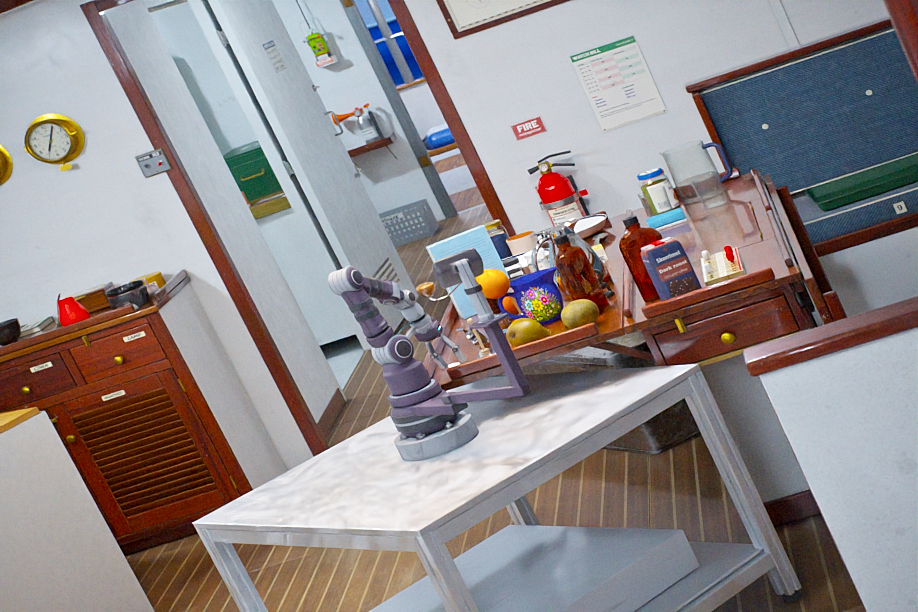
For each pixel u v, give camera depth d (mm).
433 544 3568
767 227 4571
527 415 4072
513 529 4483
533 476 3718
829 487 2780
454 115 6304
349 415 7274
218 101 9005
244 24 8250
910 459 2758
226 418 6307
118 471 6265
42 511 5359
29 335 6432
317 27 11169
